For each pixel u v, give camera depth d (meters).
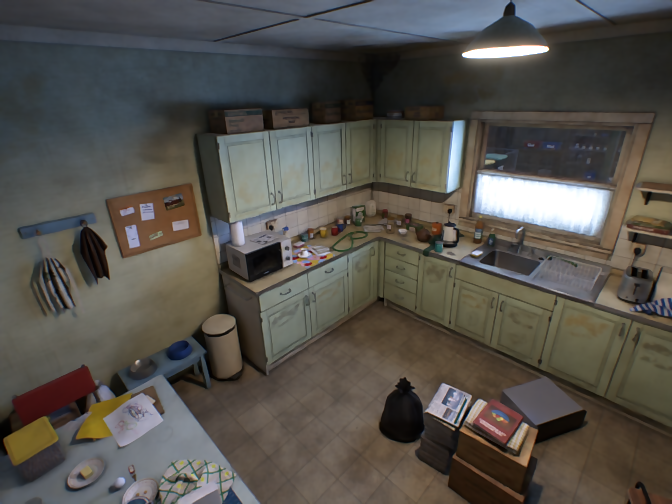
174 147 2.643
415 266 3.611
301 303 3.223
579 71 2.674
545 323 2.835
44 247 2.232
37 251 2.212
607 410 2.723
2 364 2.231
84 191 2.308
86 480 1.583
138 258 2.663
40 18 1.744
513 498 1.910
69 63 2.091
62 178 2.208
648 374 2.434
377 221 4.272
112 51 2.224
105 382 2.723
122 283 2.626
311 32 2.370
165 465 1.643
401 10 1.822
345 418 2.727
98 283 2.509
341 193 4.104
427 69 3.513
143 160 2.514
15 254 2.139
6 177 2.021
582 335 2.665
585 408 2.746
